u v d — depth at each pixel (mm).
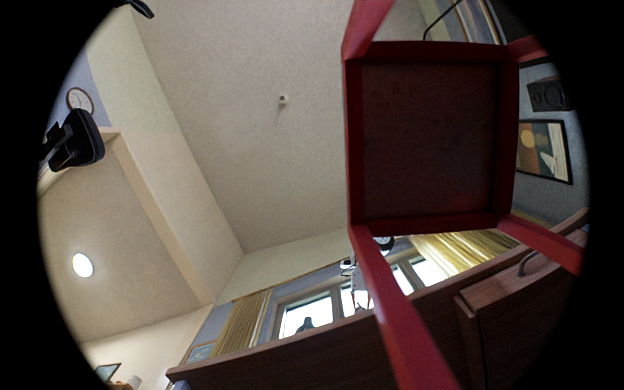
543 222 1520
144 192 2299
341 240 2818
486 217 521
